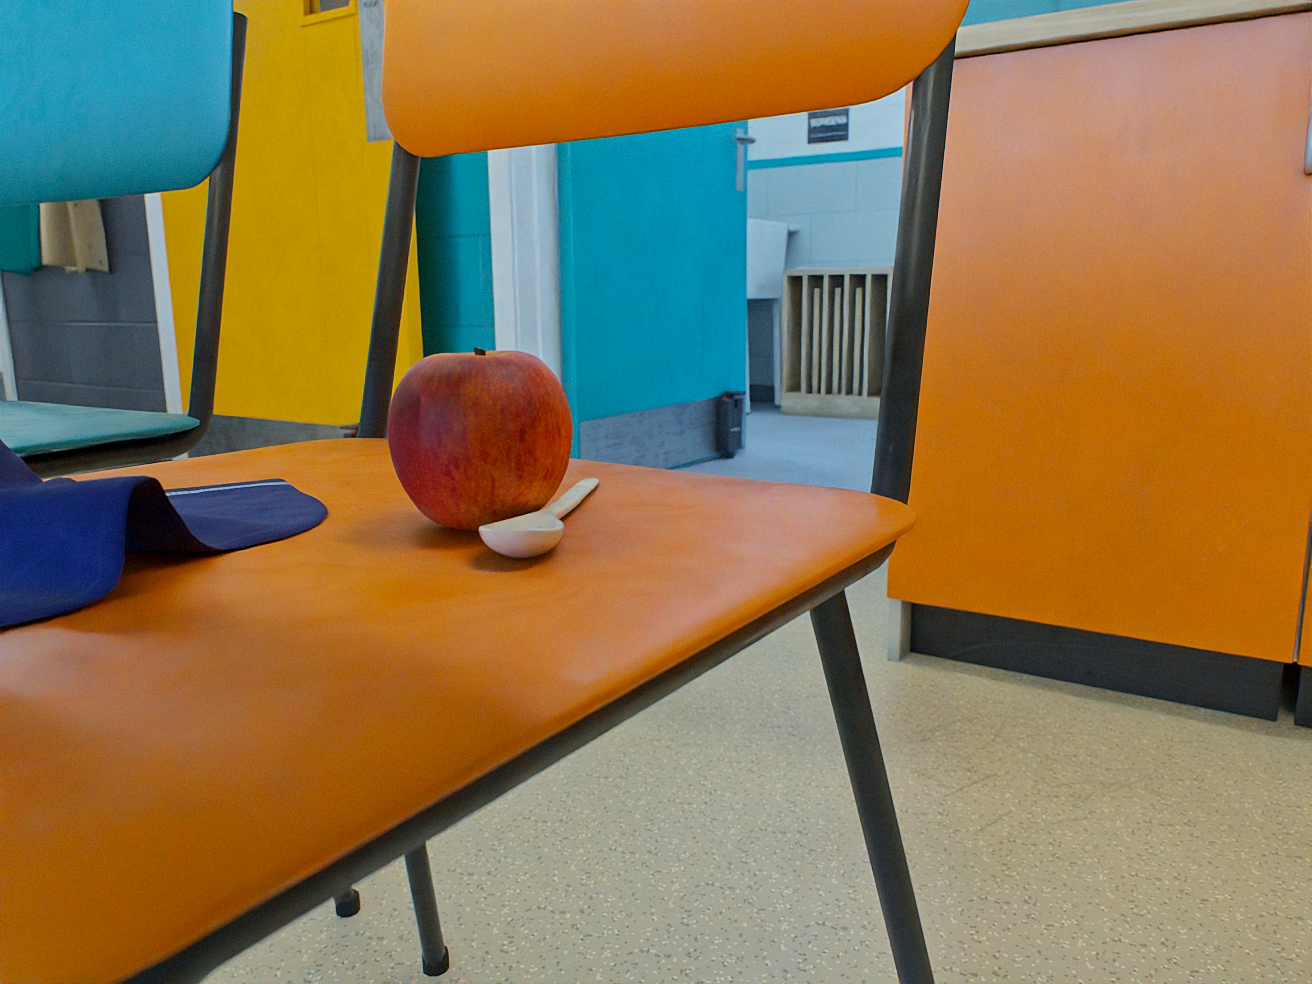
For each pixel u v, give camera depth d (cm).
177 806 16.4
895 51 42.9
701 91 48.5
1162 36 111.1
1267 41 105.9
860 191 446.5
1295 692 131.4
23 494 29.4
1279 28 105.2
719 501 40.6
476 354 36.9
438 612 26.7
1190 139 111.2
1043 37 115.7
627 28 50.7
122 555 28.6
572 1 52.7
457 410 33.6
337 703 20.5
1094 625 125.7
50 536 28.9
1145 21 109.9
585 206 249.2
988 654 140.9
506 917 85.3
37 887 14.2
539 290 243.2
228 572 31.0
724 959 79.6
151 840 15.5
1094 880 89.9
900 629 142.6
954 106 124.4
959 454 131.4
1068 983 76.5
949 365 130.2
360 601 27.9
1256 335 110.9
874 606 169.2
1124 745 116.5
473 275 245.2
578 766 112.6
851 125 443.7
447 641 24.3
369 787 17.6
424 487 34.7
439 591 28.8
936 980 77.0
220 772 17.5
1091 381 121.1
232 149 74.5
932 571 136.2
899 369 42.4
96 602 27.9
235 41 74.2
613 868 92.4
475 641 24.2
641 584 29.0
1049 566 127.5
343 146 235.9
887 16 43.0
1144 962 78.8
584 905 86.9
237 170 258.8
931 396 132.2
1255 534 114.3
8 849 15.0
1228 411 113.7
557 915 85.5
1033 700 129.6
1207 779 108.2
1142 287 116.3
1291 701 128.6
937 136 42.4
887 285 426.1
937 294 129.5
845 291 414.6
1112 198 116.5
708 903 87.0
